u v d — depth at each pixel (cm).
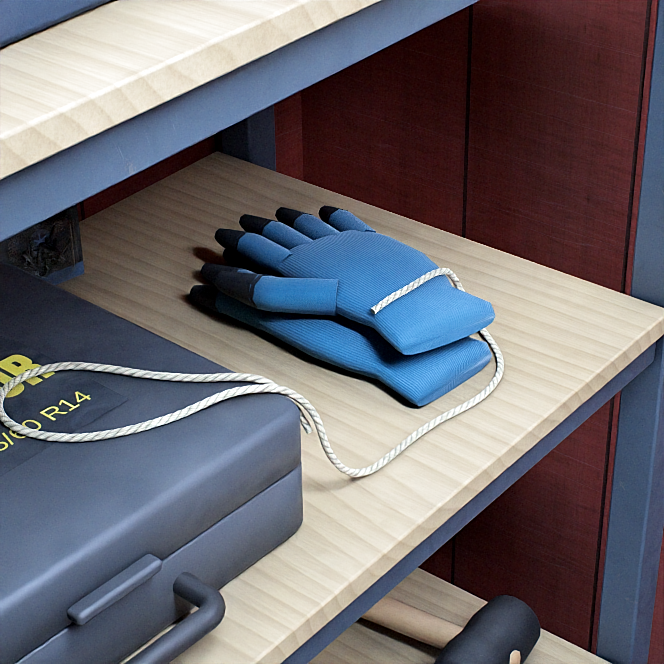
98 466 88.6
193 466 88.5
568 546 156.0
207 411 92.9
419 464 103.2
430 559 169.9
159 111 69.1
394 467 103.0
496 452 104.2
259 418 92.3
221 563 92.0
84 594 83.5
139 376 95.8
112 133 67.3
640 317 118.1
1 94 64.4
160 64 66.9
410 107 145.0
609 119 132.0
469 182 144.4
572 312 118.8
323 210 125.6
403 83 144.3
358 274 113.1
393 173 149.7
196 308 120.0
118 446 90.1
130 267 125.4
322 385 111.1
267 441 91.4
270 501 93.7
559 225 139.9
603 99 131.5
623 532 131.9
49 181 65.3
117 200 137.4
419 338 107.6
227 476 89.6
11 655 80.7
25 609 80.3
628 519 130.9
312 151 155.2
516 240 143.8
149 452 89.6
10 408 93.4
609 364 113.2
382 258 115.0
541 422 107.4
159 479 87.5
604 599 136.6
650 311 118.8
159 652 84.2
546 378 111.4
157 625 89.3
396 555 97.2
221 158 141.6
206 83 71.0
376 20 79.5
